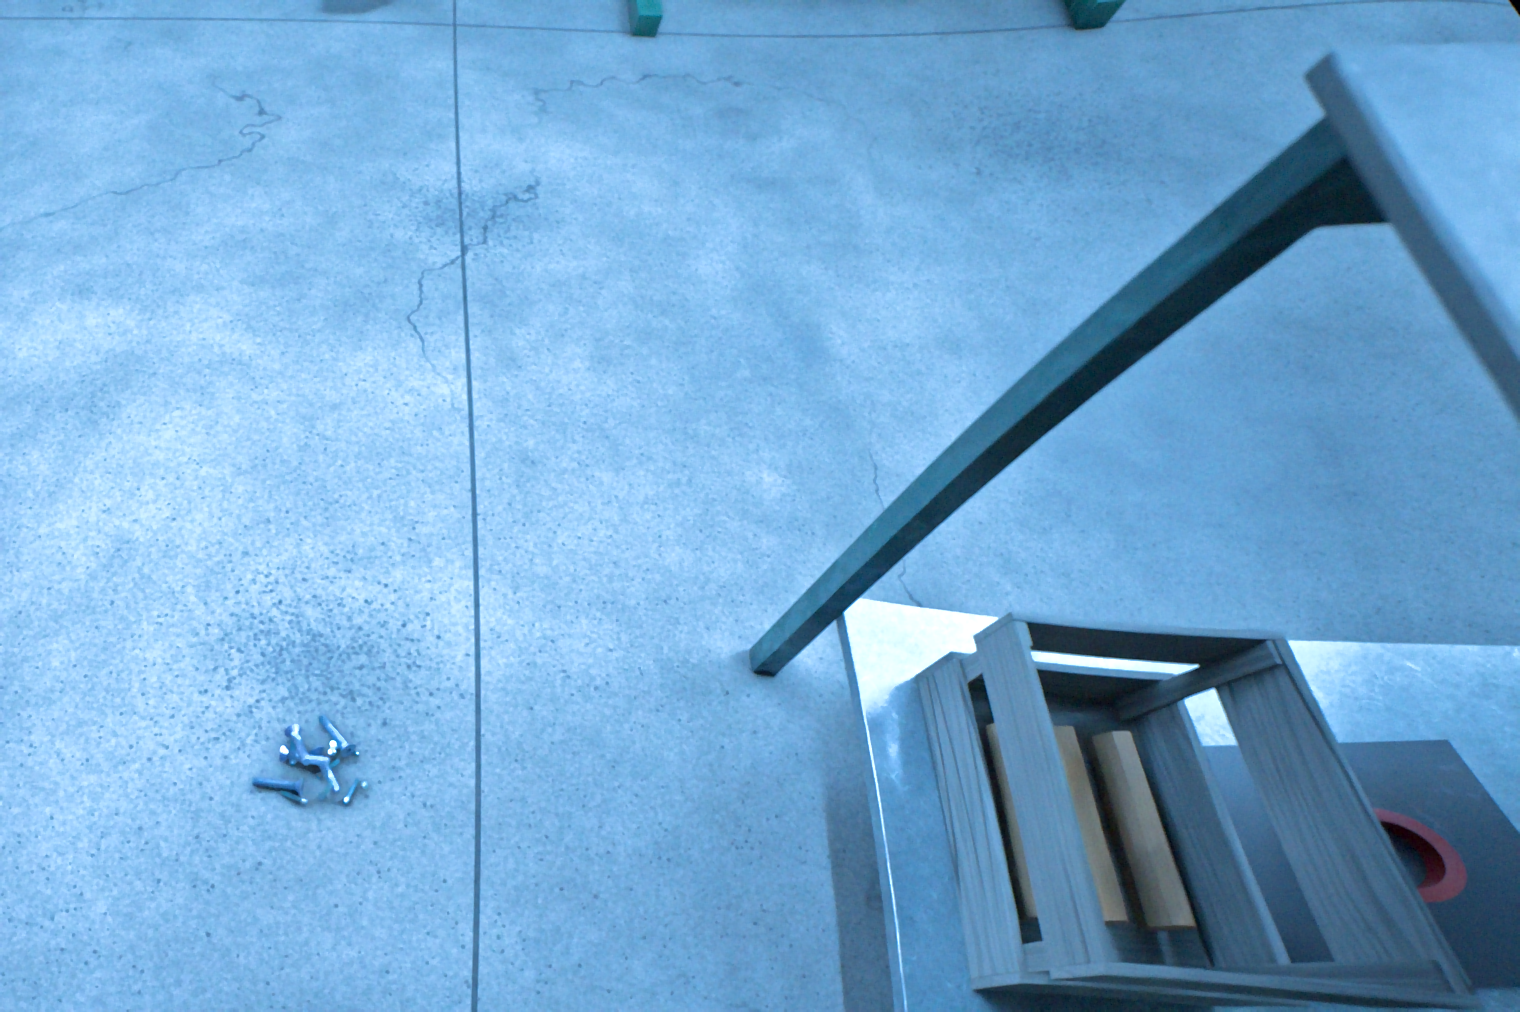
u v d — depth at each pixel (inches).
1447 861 31.84
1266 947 28.75
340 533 46.57
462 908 39.56
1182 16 64.76
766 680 43.38
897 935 31.68
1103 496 47.98
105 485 48.07
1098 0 63.42
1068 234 56.52
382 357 51.40
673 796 41.23
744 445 49.06
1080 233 56.52
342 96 63.09
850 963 38.24
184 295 53.89
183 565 46.01
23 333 53.05
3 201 58.77
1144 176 58.41
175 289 54.14
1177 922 29.56
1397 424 49.43
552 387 50.51
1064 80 62.71
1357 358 51.45
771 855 40.14
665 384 50.78
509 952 38.84
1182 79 62.06
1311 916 31.55
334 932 39.28
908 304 54.09
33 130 62.26
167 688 43.50
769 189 58.63
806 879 39.69
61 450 49.14
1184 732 31.79
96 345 52.33
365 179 58.64
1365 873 26.49
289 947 39.08
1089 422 50.14
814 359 51.96
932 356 52.27
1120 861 31.73
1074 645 30.68
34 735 42.76
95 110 63.06
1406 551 46.11
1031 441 24.99
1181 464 48.80
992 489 48.18
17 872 40.40
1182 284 19.89
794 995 37.82
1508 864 32.26
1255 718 29.48
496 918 39.38
